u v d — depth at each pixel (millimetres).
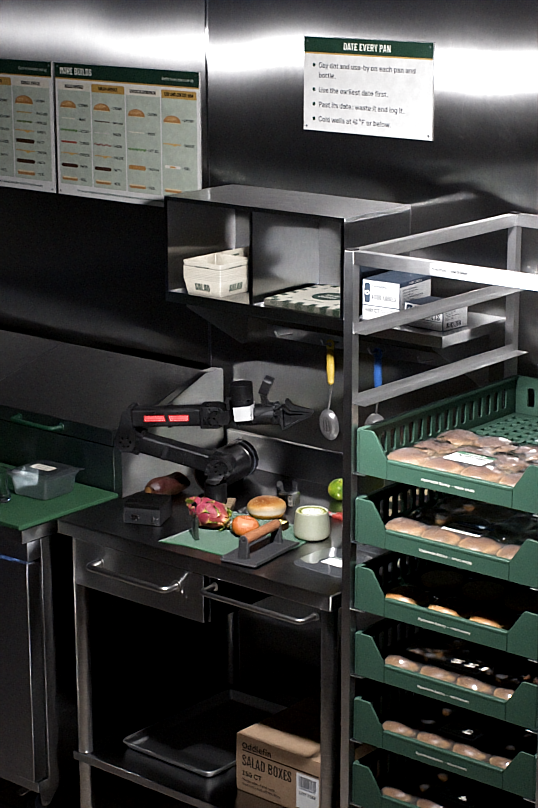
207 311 5208
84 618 5009
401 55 4829
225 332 5282
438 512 4346
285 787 4774
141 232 5551
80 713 5079
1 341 5852
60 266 5802
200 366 5502
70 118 5643
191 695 5542
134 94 5456
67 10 5571
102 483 5215
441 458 4190
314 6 4983
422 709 4467
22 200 5854
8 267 5956
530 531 4275
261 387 4928
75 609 5011
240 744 4852
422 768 4525
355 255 4138
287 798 4778
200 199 5004
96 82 5545
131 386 5391
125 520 4909
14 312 5979
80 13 5539
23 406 5390
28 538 4917
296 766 4736
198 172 5354
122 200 5569
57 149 5704
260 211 4864
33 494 5157
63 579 5044
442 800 4367
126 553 4816
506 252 4745
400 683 4308
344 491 4288
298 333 5232
